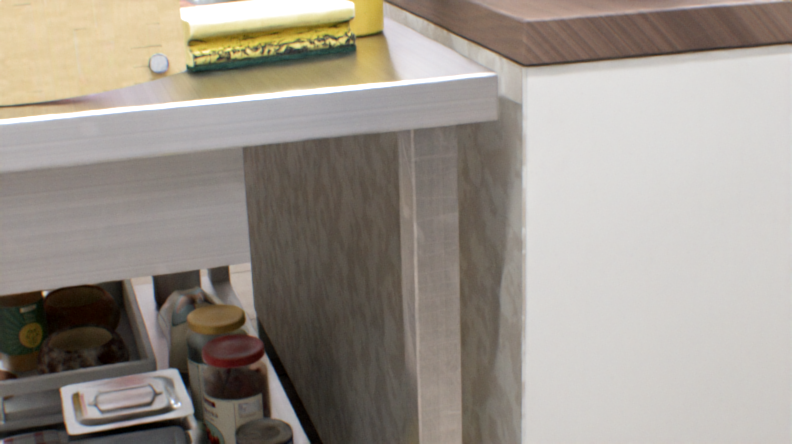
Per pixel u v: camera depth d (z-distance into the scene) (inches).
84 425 67.07
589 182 40.41
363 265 61.92
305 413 91.57
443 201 39.55
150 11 35.69
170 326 82.14
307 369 80.30
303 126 36.81
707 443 45.16
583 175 40.27
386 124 37.56
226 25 39.62
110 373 73.85
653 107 40.27
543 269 40.89
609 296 41.97
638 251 41.77
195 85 37.65
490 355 44.79
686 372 43.89
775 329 44.50
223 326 69.78
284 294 85.22
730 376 44.53
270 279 90.19
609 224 41.11
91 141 35.09
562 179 40.08
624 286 42.02
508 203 41.14
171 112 35.52
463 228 46.01
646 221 41.50
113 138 35.25
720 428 45.12
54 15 35.18
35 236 37.78
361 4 44.29
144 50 36.03
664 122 40.56
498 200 42.03
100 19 35.48
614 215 41.06
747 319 43.99
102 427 66.80
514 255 41.19
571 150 39.86
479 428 47.07
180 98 35.99
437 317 40.75
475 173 43.96
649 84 39.98
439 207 39.57
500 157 41.33
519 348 41.80
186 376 79.98
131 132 35.35
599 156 40.23
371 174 58.17
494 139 41.68
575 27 38.43
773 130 41.91
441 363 41.32
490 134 41.99
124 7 35.50
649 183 41.09
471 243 45.33
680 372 43.81
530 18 38.02
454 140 39.03
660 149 40.82
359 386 66.15
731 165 41.83
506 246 41.82
